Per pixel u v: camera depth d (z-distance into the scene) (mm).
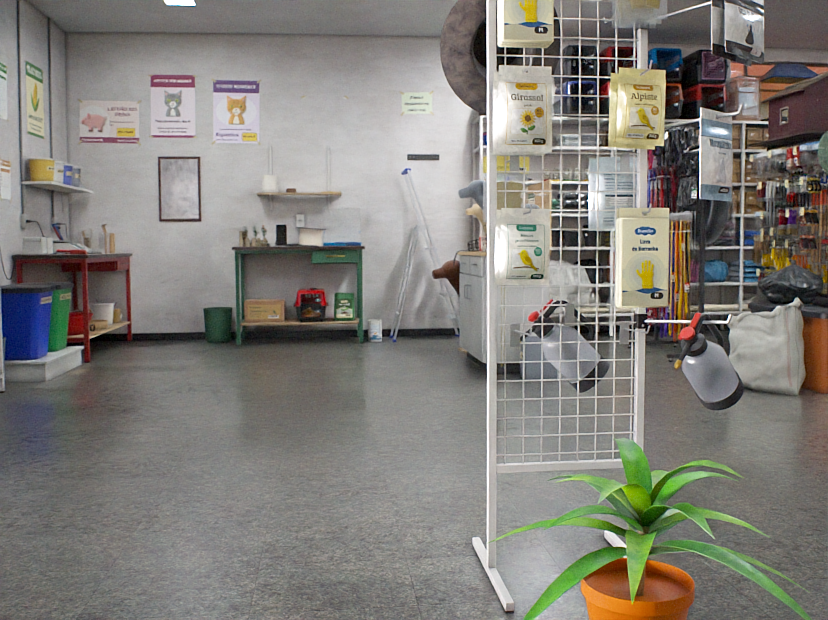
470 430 3989
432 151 8100
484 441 3761
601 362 2249
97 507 2807
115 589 2125
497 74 2068
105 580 2183
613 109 2089
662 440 3746
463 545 2448
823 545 2397
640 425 2218
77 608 2007
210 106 7833
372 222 8083
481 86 2297
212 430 4010
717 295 8535
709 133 1977
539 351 5460
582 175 8285
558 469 2202
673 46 8297
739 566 1495
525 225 2033
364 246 7523
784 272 5358
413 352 6943
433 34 7932
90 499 2897
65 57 7647
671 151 6310
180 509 2791
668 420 4173
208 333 7725
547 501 2866
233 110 7858
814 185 6335
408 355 6753
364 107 7996
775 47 8393
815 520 2619
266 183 7761
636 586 1389
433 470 3278
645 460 1736
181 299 7930
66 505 2827
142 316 7900
